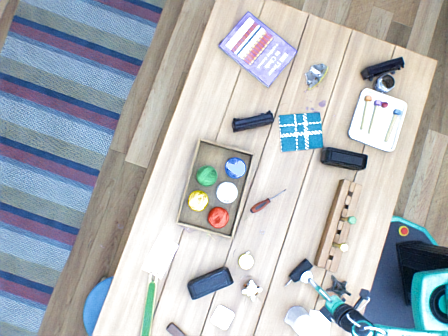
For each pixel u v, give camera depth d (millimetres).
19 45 2151
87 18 2188
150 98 2171
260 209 1385
